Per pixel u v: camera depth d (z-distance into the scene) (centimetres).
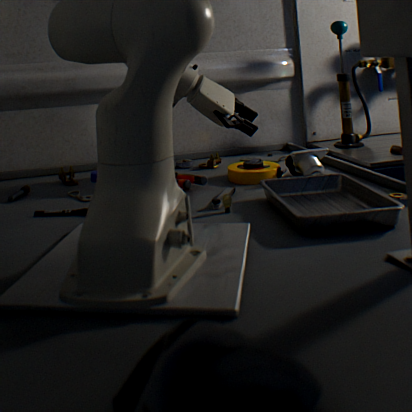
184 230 68.6
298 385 39.3
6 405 45.9
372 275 67.2
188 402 41.3
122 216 66.8
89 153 142.0
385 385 45.5
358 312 58.1
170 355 40.9
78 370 50.4
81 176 134.6
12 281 72.0
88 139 142.3
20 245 86.1
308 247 77.8
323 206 95.9
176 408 40.2
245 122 123.9
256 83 153.8
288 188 105.1
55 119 140.8
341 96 146.6
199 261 71.2
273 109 155.0
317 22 158.7
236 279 66.0
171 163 74.7
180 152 147.6
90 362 51.6
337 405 43.3
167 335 45.0
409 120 70.6
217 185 117.2
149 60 71.2
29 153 138.6
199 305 59.8
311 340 53.2
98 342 55.2
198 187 116.4
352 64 160.0
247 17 155.8
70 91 138.7
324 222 82.1
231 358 39.8
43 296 64.5
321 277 67.5
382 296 61.4
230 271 68.5
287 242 80.3
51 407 45.3
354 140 144.8
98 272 63.2
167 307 59.8
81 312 61.5
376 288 63.5
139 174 71.0
